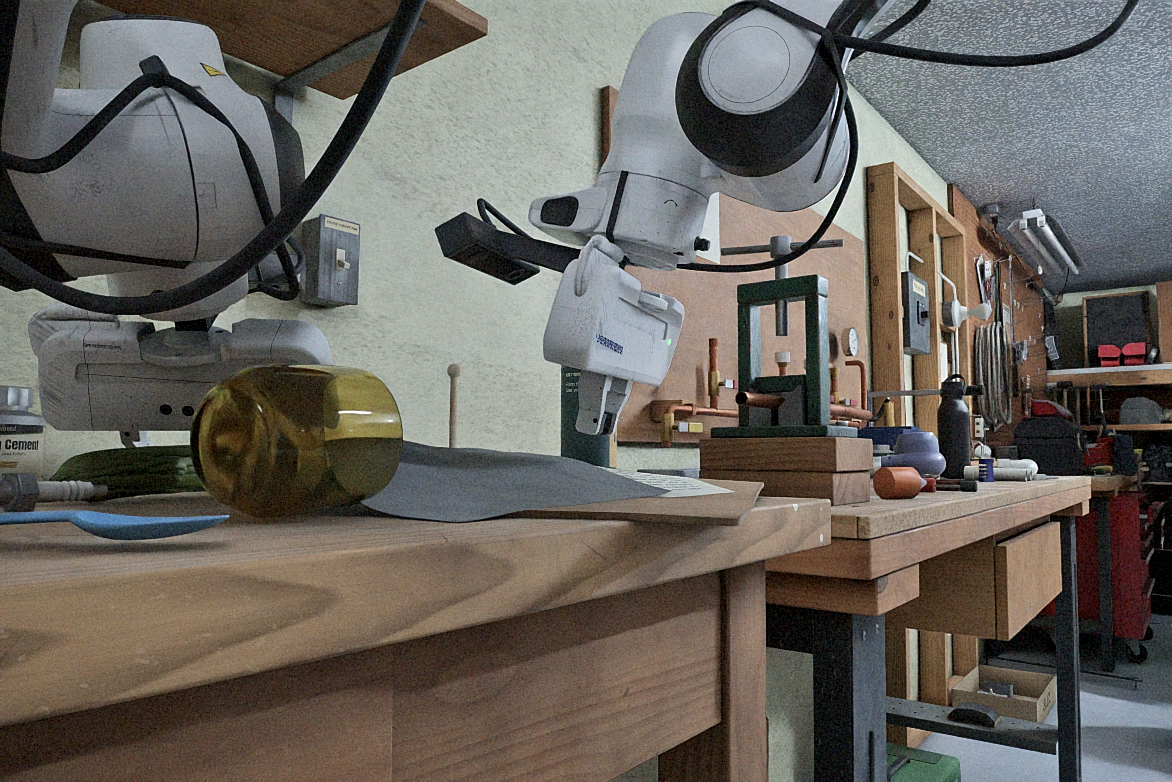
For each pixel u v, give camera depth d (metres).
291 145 0.445
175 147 0.401
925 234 2.976
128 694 0.229
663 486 0.594
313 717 0.305
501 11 1.285
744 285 1.003
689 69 0.491
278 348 0.554
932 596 1.355
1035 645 3.899
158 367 0.556
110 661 0.226
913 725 2.224
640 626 0.514
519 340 1.285
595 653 0.476
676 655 0.546
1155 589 4.620
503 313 1.258
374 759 0.326
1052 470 3.269
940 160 3.257
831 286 2.311
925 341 2.816
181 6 0.788
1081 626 3.449
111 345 0.541
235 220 0.428
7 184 0.351
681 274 1.650
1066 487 1.770
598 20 1.496
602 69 1.499
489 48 1.260
